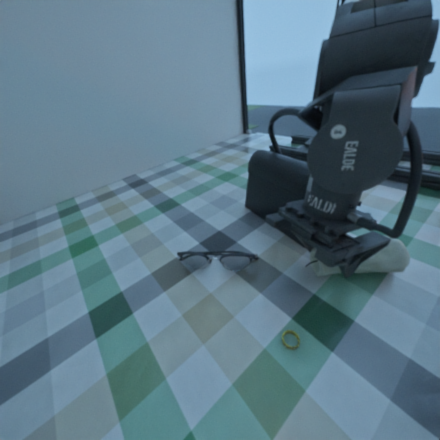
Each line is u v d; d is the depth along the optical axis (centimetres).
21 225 58.0
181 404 22.1
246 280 33.6
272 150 76.1
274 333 26.5
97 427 21.6
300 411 20.5
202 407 21.6
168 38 68.0
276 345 25.3
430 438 17.9
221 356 25.2
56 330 30.9
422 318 25.7
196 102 82.5
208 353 25.6
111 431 21.2
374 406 20.1
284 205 38.4
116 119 67.7
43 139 58.8
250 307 29.7
